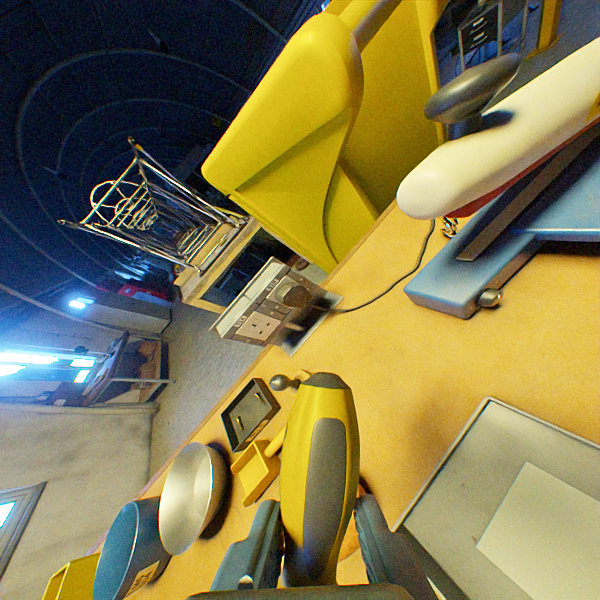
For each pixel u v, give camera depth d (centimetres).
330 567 6.9
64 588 33.6
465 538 16.3
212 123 879.2
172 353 357.6
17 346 282.2
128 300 479.2
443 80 259.9
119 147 982.0
